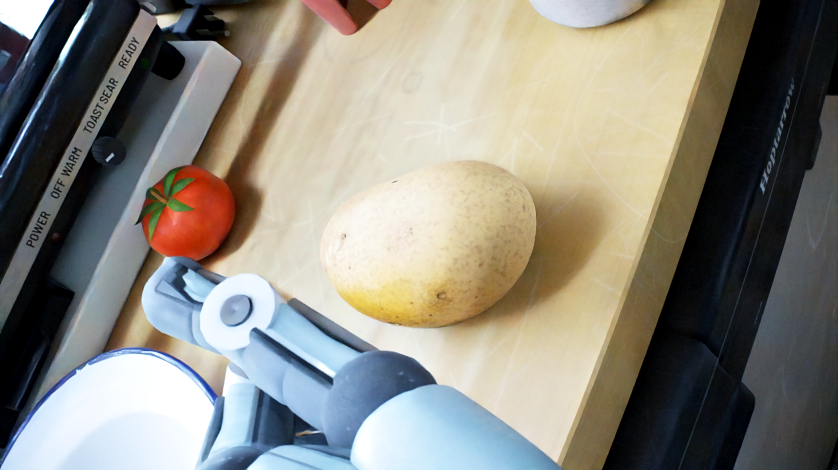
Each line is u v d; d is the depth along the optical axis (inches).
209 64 18.79
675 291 11.81
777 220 13.23
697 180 11.90
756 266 12.69
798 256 17.97
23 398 16.01
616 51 12.43
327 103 16.63
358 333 13.28
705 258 11.73
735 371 12.98
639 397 11.45
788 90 12.38
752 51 12.68
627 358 11.08
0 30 18.14
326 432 3.26
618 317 10.54
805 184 17.21
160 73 18.86
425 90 14.87
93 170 17.09
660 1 12.29
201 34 20.61
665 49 11.84
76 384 13.58
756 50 12.64
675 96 11.38
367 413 3.13
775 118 12.14
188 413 11.87
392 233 10.65
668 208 11.18
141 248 18.31
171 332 3.92
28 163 14.35
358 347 3.58
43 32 16.05
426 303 10.58
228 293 3.74
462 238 10.20
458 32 15.01
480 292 10.56
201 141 19.07
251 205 16.76
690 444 11.82
